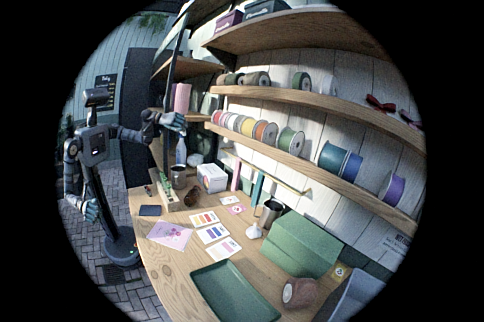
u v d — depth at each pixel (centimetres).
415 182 20.4
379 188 31.8
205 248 45.9
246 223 61.6
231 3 59.8
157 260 36.0
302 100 37.5
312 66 41.9
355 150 37.5
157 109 112.6
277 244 42.6
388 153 28.5
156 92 138.9
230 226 58.4
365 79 28.9
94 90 41.8
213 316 23.7
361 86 30.9
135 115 133.6
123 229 103.3
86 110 147.5
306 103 36.9
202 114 98.9
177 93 80.6
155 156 107.7
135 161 154.4
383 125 21.8
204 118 84.1
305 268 34.7
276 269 41.4
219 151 94.2
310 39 33.1
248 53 62.9
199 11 76.8
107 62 136.0
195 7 68.8
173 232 48.6
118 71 163.4
